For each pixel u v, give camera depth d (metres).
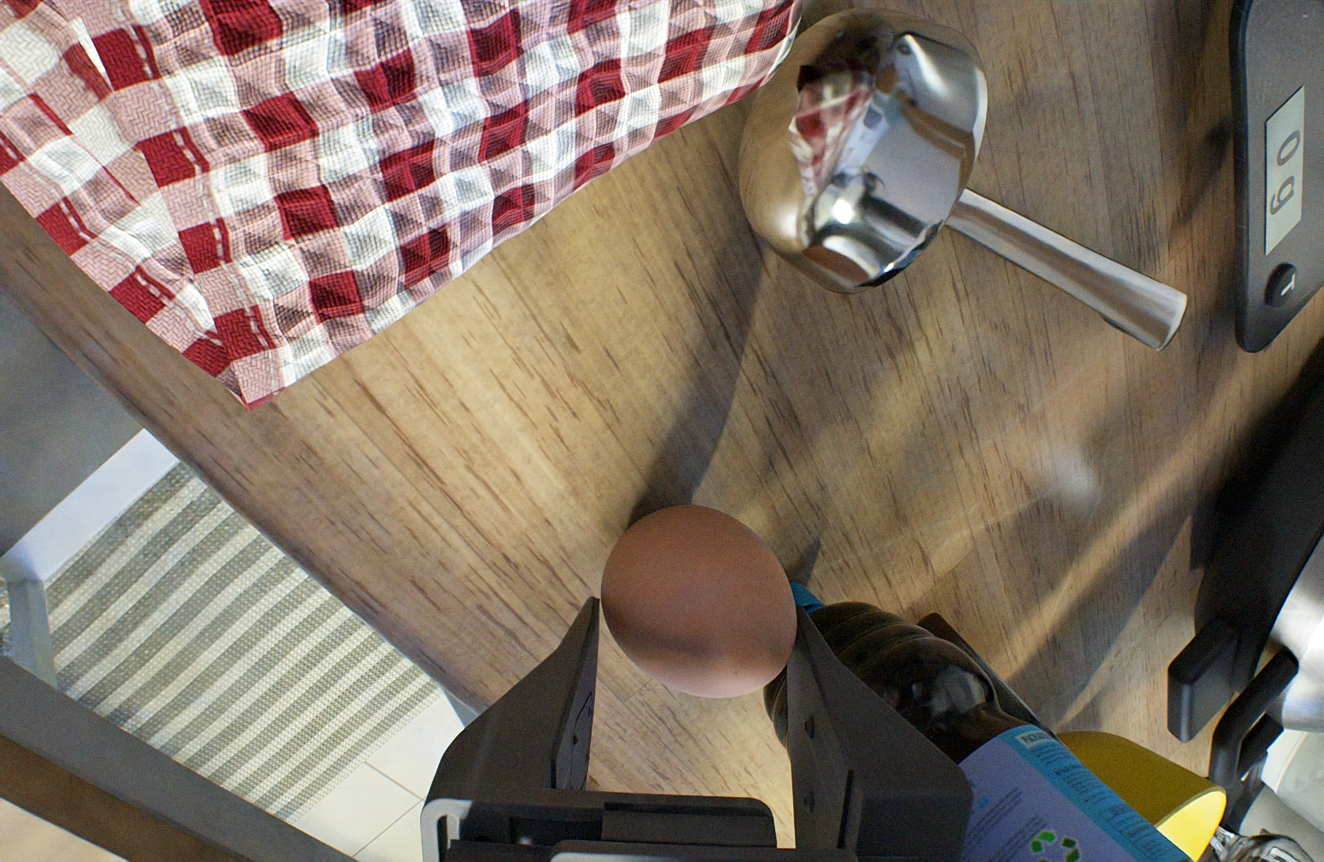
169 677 1.264
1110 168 0.299
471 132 0.150
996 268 0.291
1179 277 0.353
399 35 0.132
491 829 0.170
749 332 0.251
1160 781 0.390
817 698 0.212
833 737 0.196
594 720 0.292
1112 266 0.288
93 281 0.162
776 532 0.294
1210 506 0.474
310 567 0.214
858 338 0.273
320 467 0.204
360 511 0.215
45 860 0.163
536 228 0.205
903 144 0.174
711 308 0.240
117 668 1.214
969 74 0.179
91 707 1.218
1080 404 0.355
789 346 0.260
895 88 0.173
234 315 0.152
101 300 0.164
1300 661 0.430
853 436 0.292
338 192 0.147
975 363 0.308
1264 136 0.308
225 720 1.347
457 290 0.202
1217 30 0.297
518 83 0.148
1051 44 0.259
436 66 0.138
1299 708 0.450
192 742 1.333
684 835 0.165
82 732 0.191
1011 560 0.382
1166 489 0.433
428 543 0.229
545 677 0.210
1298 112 0.313
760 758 0.352
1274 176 0.323
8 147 0.134
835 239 0.185
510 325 0.213
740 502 0.279
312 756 1.465
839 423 0.286
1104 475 0.392
